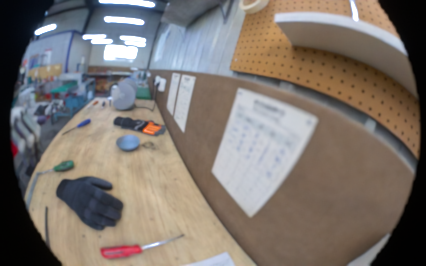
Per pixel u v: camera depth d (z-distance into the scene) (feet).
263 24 0.872
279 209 0.474
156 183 1.034
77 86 4.377
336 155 0.296
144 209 0.735
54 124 2.982
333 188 0.283
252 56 1.038
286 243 0.385
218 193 0.895
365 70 0.273
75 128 1.091
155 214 0.737
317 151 0.365
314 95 0.680
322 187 0.325
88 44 9.767
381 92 0.197
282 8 0.655
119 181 0.856
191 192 1.079
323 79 0.552
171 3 1.591
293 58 0.712
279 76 0.835
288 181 0.460
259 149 0.599
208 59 1.794
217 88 0.903
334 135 0.308
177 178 1.194
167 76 2.395
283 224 0.435
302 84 0.687
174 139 1.808
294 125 0.448
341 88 0.454
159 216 0.734
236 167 0.733
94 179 0.631
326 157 0.330
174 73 1.904
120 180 0.872
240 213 0.690
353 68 0.349
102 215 0.437
